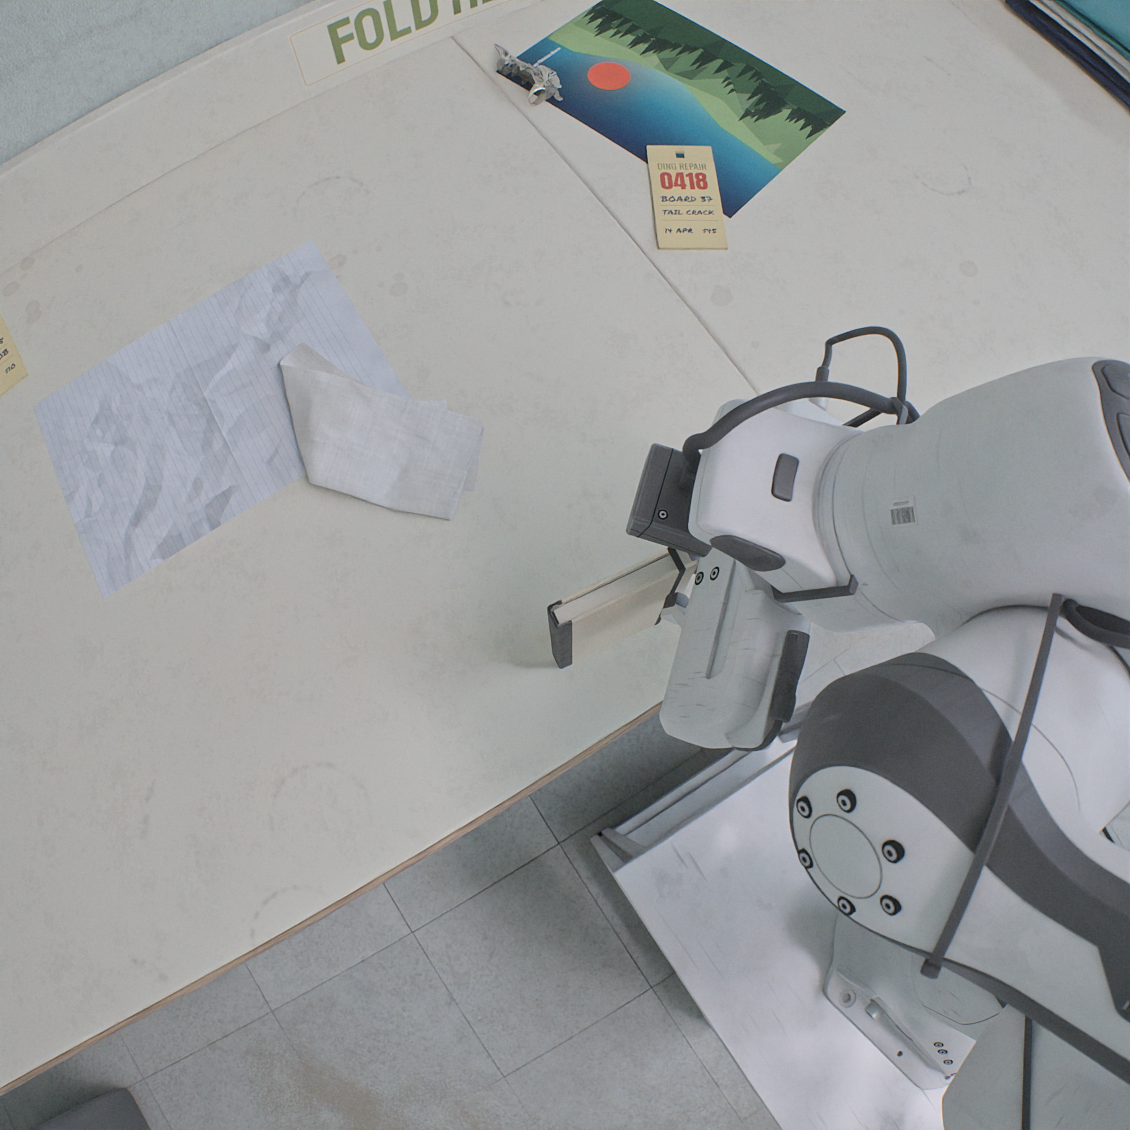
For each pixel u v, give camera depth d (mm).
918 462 287
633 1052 1297
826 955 679
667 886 699
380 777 567
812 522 338
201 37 639
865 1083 643
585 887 1382
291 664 590
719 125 739
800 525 337
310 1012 1313
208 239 702
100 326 677
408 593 605
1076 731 230
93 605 602
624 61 766
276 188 719
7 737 571
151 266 695
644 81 757
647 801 1425
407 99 751
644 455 637
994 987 216
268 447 640
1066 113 763
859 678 254
